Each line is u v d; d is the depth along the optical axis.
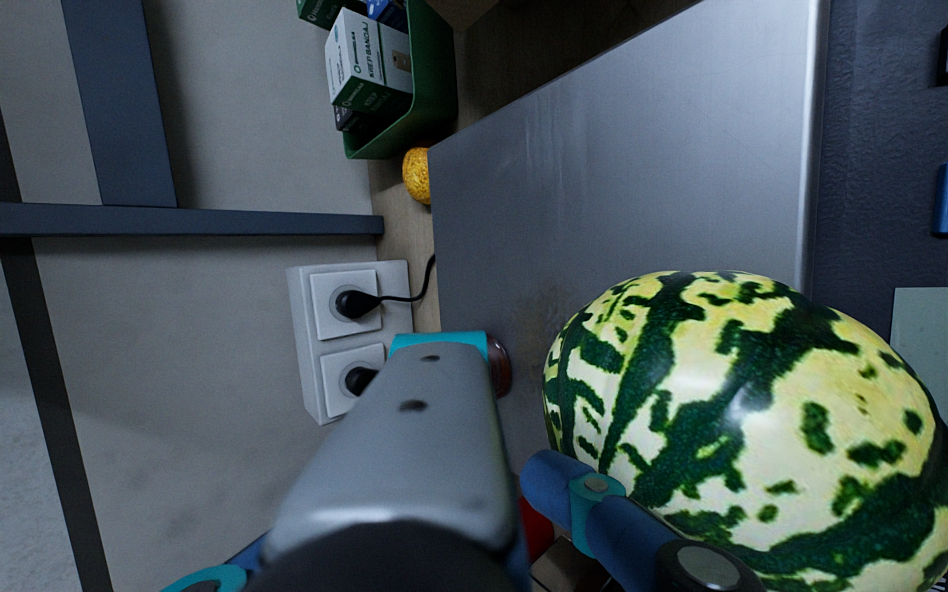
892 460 0.068
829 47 0.129
